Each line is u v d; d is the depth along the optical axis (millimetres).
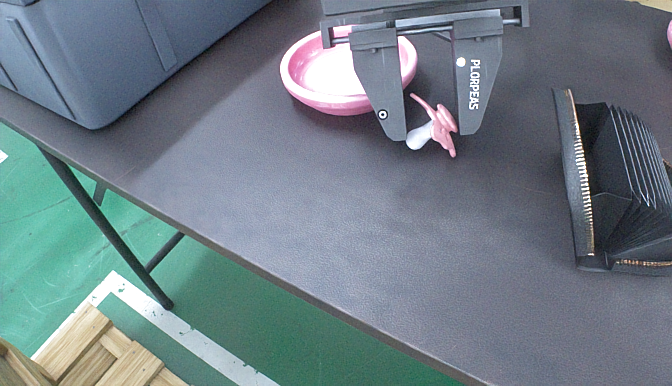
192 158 386
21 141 1732
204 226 335
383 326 269
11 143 1733
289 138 389
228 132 404
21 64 407
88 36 369
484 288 277
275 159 374
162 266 1247
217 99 439
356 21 323
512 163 343
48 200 1478
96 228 1368
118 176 383
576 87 395
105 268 1261
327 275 297
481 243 299
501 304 269
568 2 499
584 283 270
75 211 1427
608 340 244
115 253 1294
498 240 299
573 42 443
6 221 1435
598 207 247
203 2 464
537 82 405
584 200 240
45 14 330
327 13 272
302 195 345
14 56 404
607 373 232
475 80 326
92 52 378
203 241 339
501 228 305
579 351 243
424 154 359
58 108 430
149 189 367
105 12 374
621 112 289
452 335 260
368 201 334
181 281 1207
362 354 1025
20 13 325
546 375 237
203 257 1253
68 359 942
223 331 1098
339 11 270
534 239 296
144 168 385
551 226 301
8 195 1522
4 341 824
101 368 1040
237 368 1031
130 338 1091
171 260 1257
